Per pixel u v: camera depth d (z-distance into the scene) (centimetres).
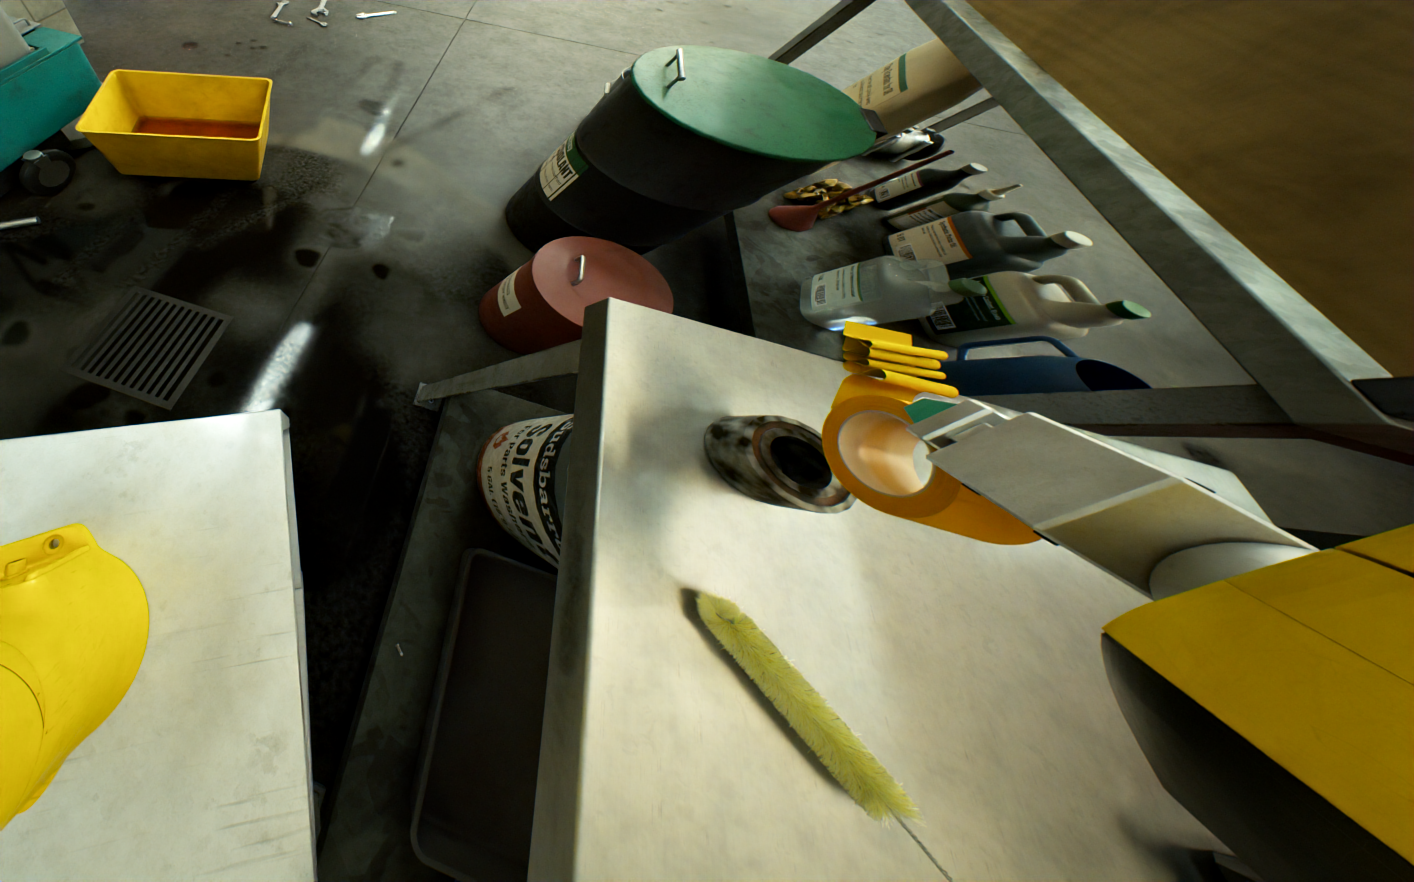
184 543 39.1
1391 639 7.1
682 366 38.4
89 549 37.5
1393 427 37.8
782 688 24.6
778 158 81.9
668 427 35.0
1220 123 53.2
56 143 145.2
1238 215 49.2
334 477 100.8
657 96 90.9
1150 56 61.3
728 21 271.6
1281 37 52.0
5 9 167.8
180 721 32.5
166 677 33.8
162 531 39.5
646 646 26.7
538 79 214.4
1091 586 30.2
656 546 29.9
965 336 101.2
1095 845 22.9
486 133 184.8
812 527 31.3
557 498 52.4
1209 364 136.5
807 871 21.8
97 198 148.2
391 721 61.1
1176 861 22.8
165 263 133.9
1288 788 6.8
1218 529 14.8
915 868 22.1
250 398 110.6
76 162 158.1
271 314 125.5
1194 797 7.9
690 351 39.4
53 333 117.7
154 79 143.9
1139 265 161.8
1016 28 78.6
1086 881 22.2
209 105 154.1
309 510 96.5
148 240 138.8
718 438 33.5
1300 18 51.3
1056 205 180.5
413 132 181.9
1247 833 7.3
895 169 148.5
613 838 22.0
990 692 26.4
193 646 35.0
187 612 36.2
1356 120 45.4
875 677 26.5
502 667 65.0
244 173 143.7
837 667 26.7
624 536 30.2
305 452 103.7
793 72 101.2
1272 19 53.2
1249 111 51.7
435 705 60.0
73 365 112.7
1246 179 49.8
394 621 67.7
